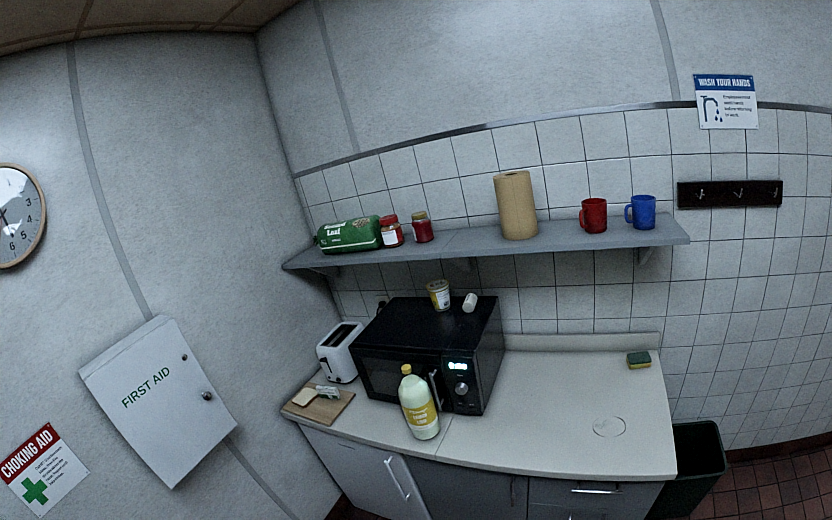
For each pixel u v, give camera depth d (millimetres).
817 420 689
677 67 679
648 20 653
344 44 1135
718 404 1023
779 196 623
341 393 1408
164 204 987
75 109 647
